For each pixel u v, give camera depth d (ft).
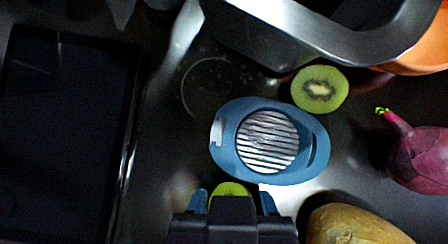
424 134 0.669
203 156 0.828
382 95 0.840
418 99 0.840
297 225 0.818
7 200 0.762
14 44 0.786
